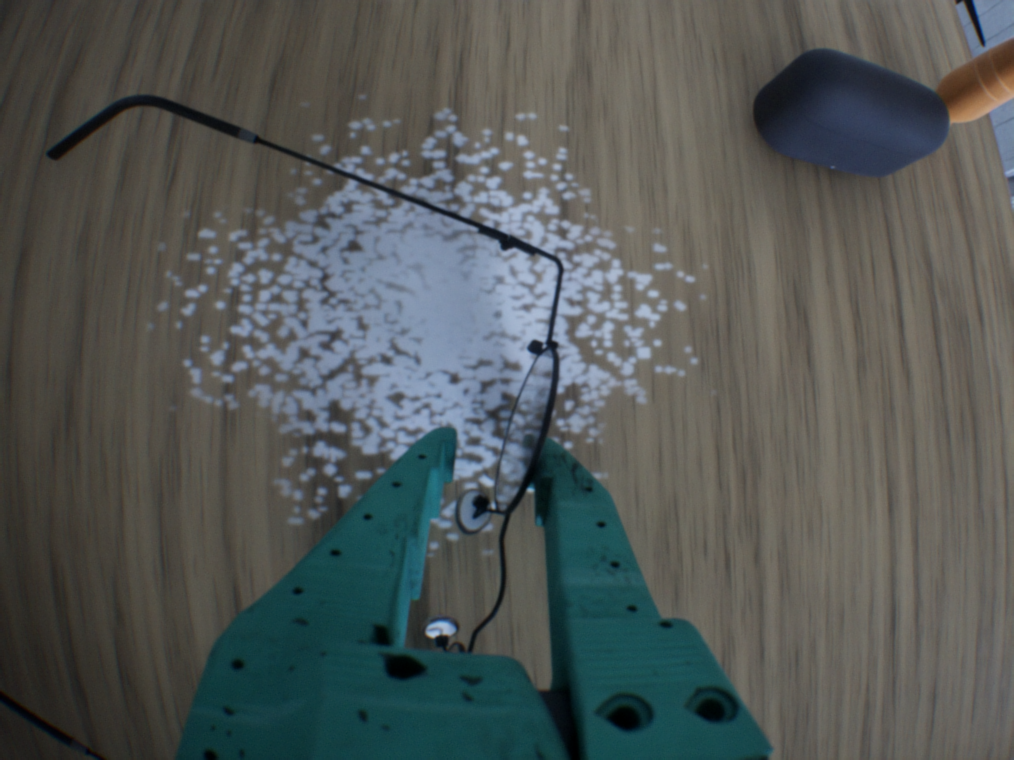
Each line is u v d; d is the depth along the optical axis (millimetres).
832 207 187
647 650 62
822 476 163
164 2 126
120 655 89
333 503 118
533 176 153
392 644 71
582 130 161
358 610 69
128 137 117
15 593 81
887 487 170
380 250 134
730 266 167
